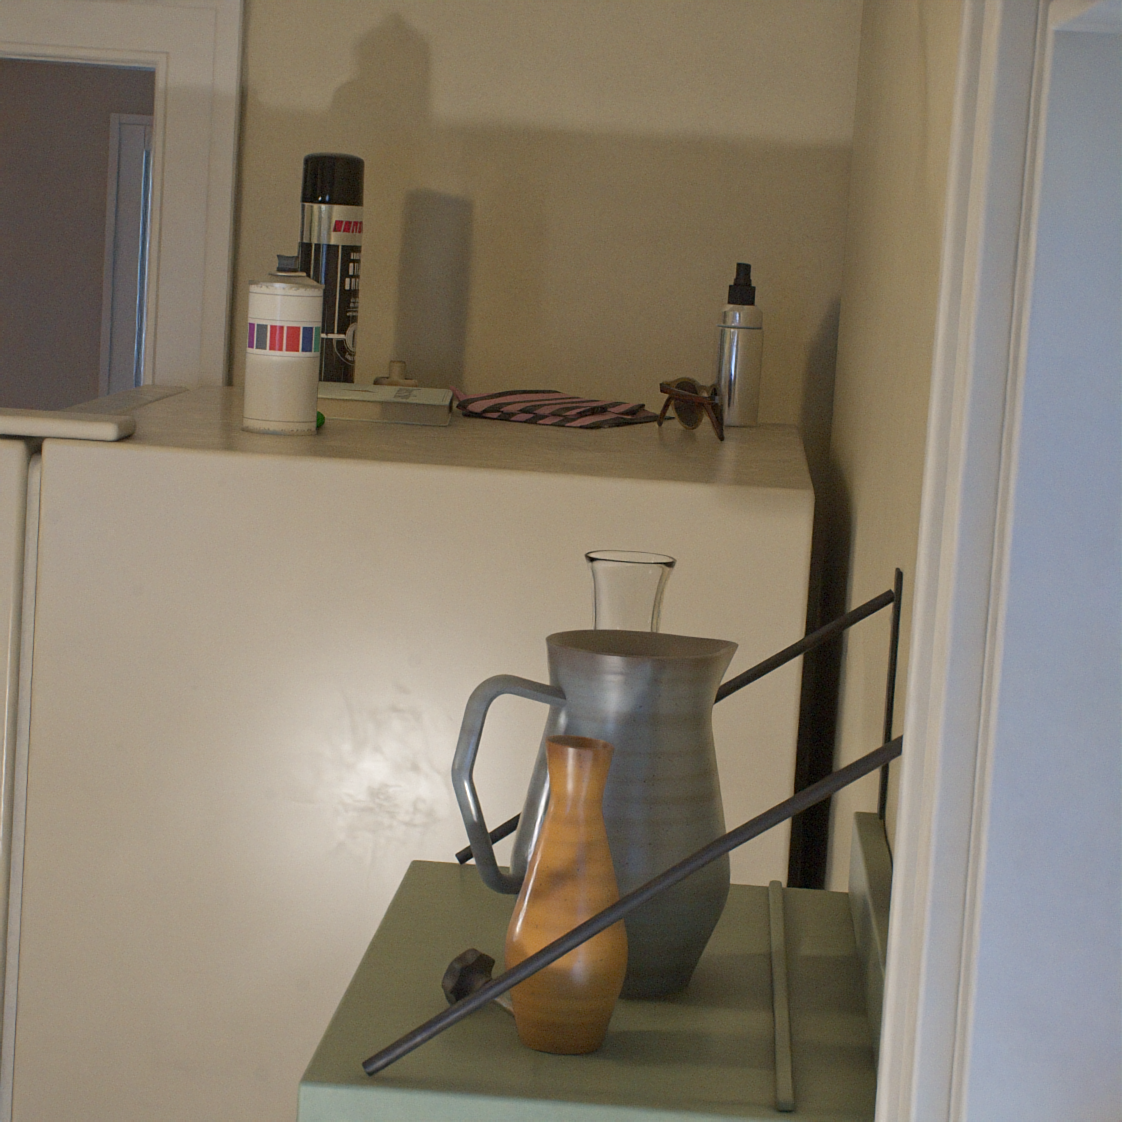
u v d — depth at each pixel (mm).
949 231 1277
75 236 8359
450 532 2501
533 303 3314
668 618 2499
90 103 8314
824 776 2821
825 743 2851
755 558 2489
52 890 2556
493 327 3320
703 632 2499
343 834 2536
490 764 2522
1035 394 1197
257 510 2508
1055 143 1185
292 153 3310
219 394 3128
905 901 1310
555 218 3302
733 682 1845
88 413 2835
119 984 2562
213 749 2534
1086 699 1210
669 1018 1556
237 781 2536
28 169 8345
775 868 2518
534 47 3282
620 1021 1544
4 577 2527
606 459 2649
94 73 8304
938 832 1237
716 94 3277
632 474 2521
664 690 1564
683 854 1570
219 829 2541
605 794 1565
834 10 3259
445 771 2525
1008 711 1212
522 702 2514
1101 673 1209
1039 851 1218
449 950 1665
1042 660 1209
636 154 3289
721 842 1394
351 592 2511
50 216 8357
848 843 2276
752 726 2505
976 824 1231
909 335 1938
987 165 1205
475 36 3284
